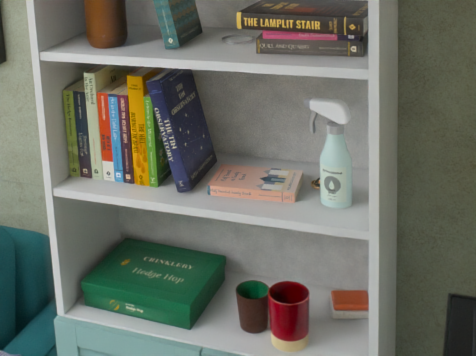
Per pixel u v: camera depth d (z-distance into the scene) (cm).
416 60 149.0
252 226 168.2
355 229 129.0
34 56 147.8
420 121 151.2
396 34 144.8
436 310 158.0
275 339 143.3
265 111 161.1
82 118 155.0
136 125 149.8
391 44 137.0
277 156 162.2
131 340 150.6
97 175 156.2
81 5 162.7
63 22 155.9
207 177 154.5
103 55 141.9
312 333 147.5
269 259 168.2
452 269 154.8
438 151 151.0
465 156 149.0
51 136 152.5
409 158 153.6
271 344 144.9
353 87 152.3
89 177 157.5
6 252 172.4
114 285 158.0
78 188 152.5
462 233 152.4
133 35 157.8
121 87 155.0
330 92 154.4
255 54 136.2
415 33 148.0
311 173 153.5
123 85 156.4
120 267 165.1
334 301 153.0
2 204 200.2
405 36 148.9
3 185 198.6
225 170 152.5
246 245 169.8
